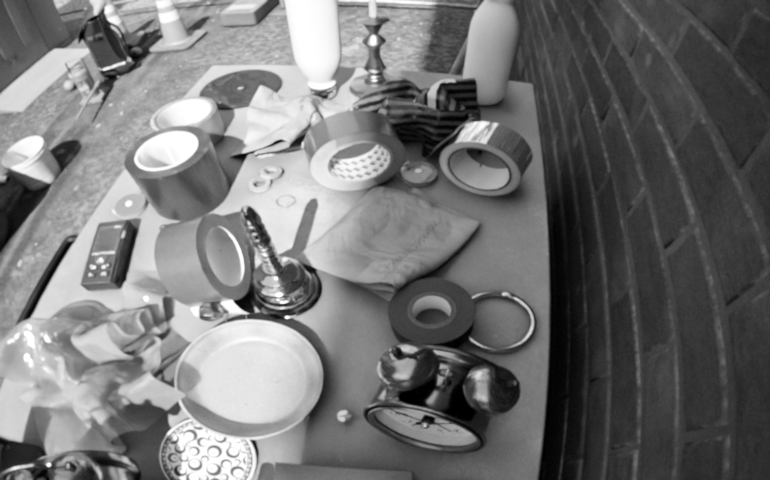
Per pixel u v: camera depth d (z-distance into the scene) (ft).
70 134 5.778
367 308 1.626
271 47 6.971
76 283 1.708
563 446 1.885
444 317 1.596
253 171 2.075
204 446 1.287
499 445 1.303
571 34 2.774
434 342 1.396
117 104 6.168
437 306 1.578
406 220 1.797
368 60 2.273
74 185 5.069
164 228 1.458
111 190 2.041
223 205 1.949
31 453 1.155
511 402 1.000
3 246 4.494
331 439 1.334
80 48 7.871
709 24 1.039
